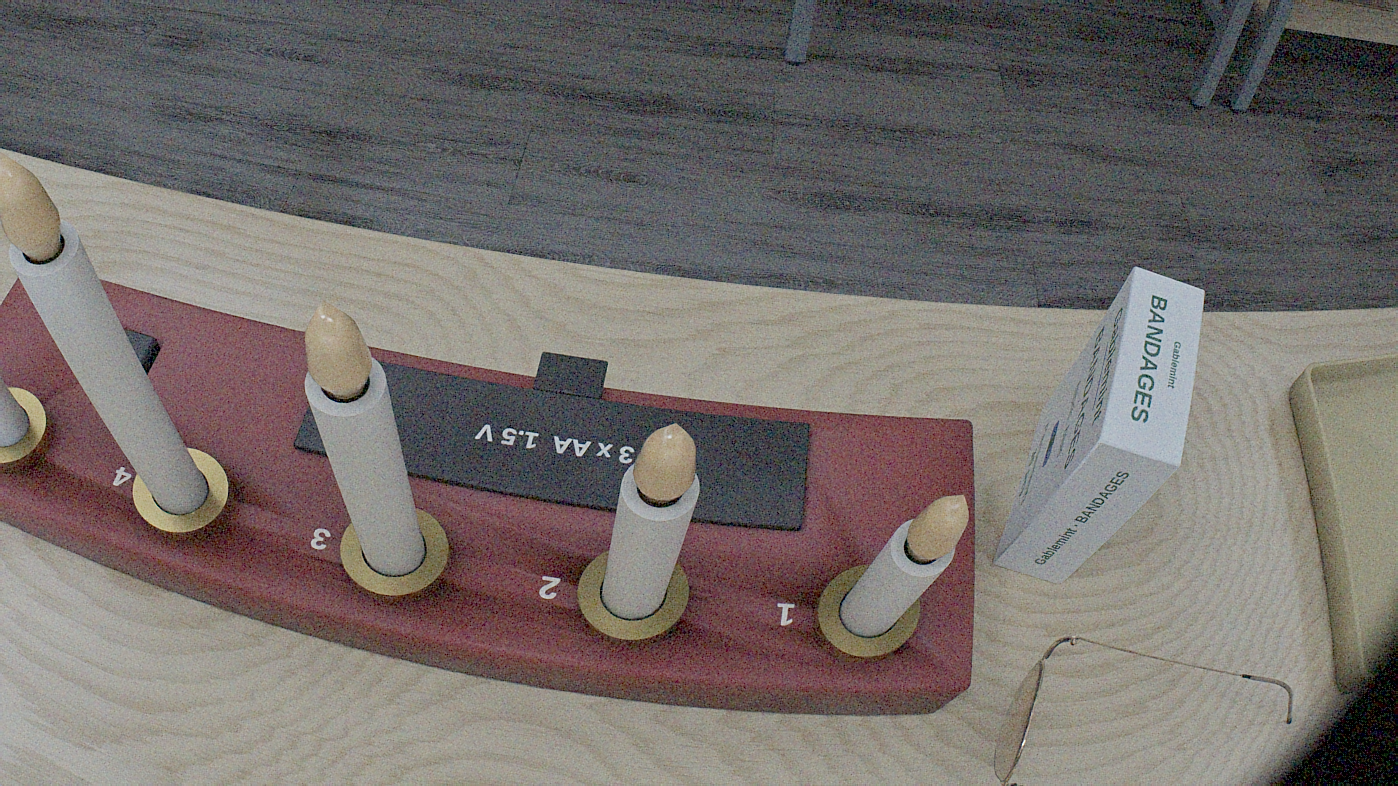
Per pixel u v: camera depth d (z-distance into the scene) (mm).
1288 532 268
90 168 1674
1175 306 275
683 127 1743
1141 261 1409
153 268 429
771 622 260
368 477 232
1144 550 284
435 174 1666
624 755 253
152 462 267
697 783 242
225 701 267
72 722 251
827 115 1753
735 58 1890
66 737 245
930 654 242
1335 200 1441
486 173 1666
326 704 269
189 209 459
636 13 2011
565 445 317
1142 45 1871
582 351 394
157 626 289
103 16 2039
